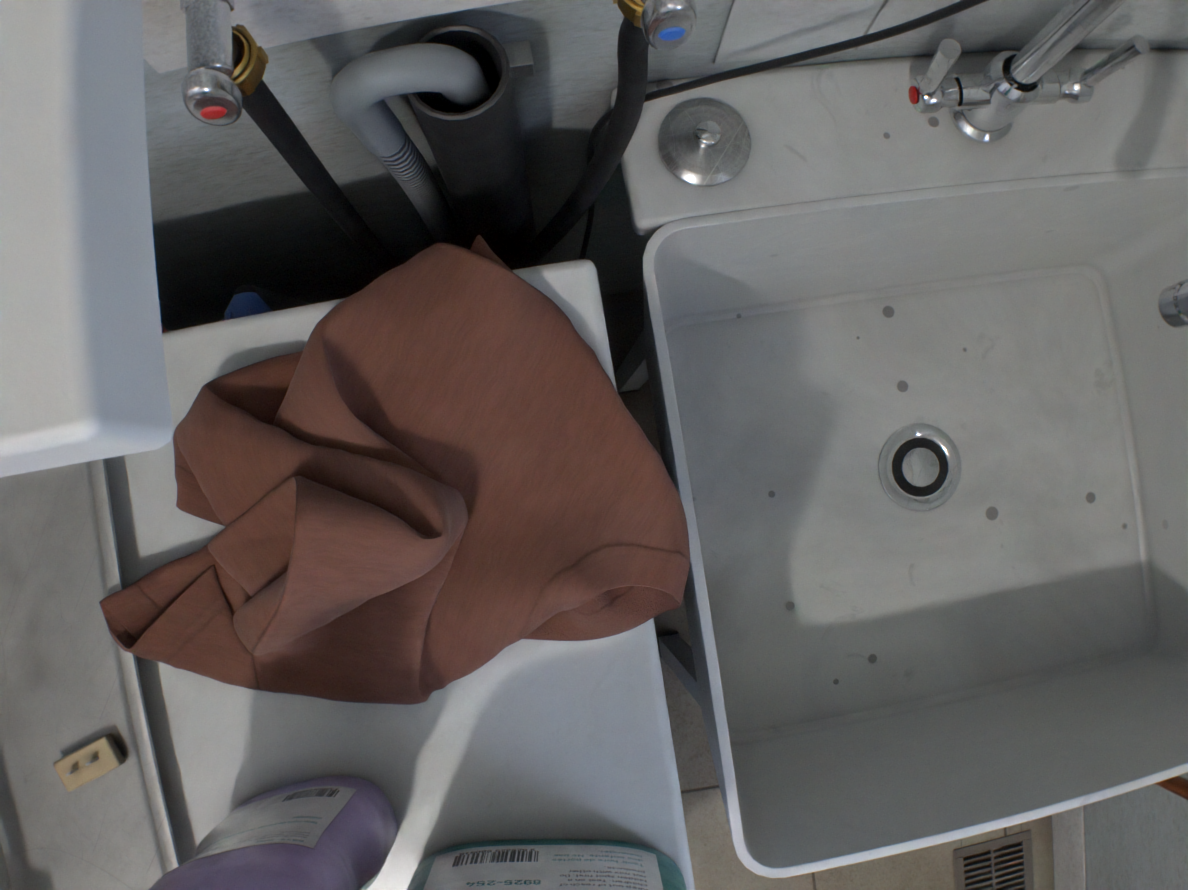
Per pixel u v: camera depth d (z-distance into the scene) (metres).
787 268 0.894
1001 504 1.032
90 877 0.611
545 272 0.628
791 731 1.020
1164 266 0.919
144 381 0.095
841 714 1.024
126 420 0.089
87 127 0.087
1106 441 1.035
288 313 0.627
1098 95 0.734
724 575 1.029
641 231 0.740
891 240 0.843
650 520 0.614
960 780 0.808
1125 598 1.029
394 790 0.616
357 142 0.765
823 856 0.720
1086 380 1.037
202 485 0.583
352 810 0.553
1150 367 0.976
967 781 0.802
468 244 1.142
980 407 1.036
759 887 1.560
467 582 0.598
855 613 1.028
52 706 0.615
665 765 0.617
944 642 1.027
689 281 0.890
